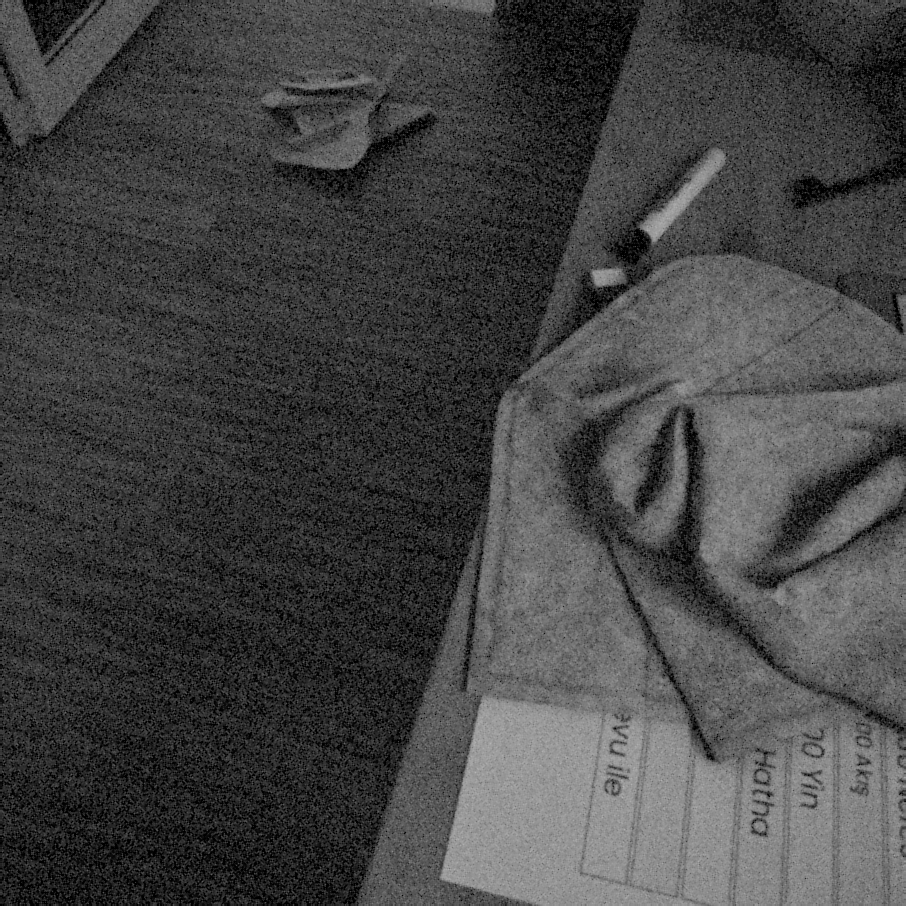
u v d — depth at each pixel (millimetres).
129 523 1302
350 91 1867
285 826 1075
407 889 374
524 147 1814
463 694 422
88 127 1812
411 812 392
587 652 431
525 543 463
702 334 507
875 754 410
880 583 414
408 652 1205
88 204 1682
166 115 1840
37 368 1458
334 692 1170
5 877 1032
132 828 1068
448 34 2037
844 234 611
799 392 465
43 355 1473
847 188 626
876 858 385
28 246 1615
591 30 2041
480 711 417
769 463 465
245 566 1269
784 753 410
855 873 381
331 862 1054
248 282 1579
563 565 457
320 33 2025
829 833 390
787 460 469
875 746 412
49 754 1113
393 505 1332
